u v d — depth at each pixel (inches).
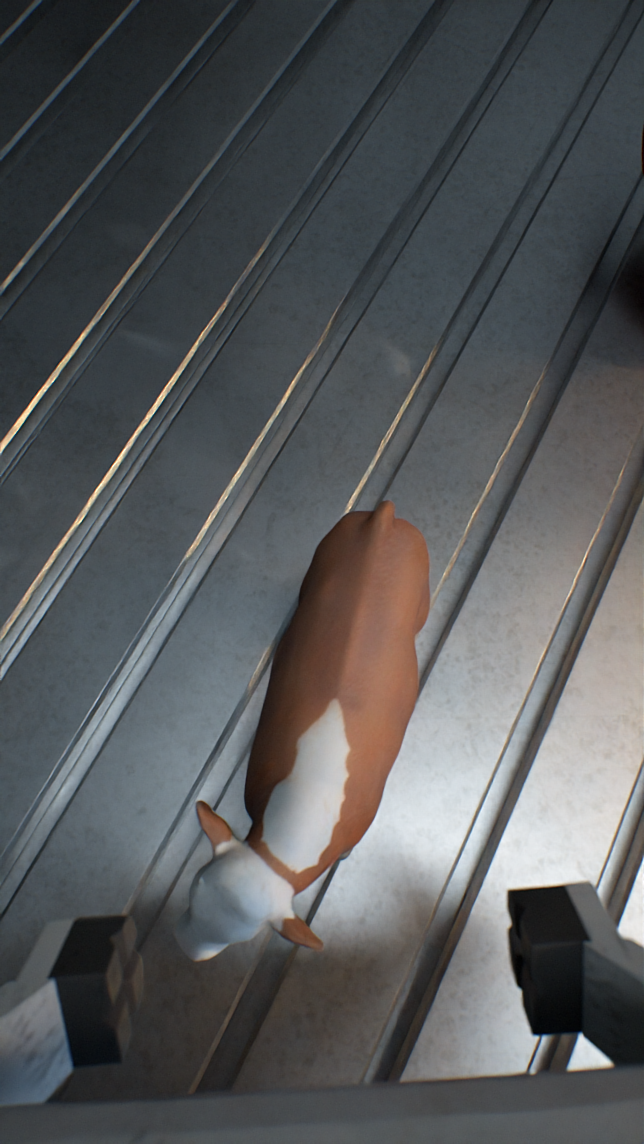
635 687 10.83
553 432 12.16
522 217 14.19
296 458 11.98
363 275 13.21
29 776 10.37
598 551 12.02
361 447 12.05
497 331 12.78
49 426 12.13
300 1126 3.35
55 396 12.71
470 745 10.55
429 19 15.69
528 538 11.57
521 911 5.20
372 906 9.87
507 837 10.16
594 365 12.58
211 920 7.17
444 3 16.06
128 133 14.22
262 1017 9.47
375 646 8.23
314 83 14.62
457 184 13.82
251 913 6.95
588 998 4.84
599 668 10.92
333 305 12.93
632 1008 4.52
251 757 8.29
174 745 10.52
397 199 13.69
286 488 11.81
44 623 11.07
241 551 11.46
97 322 12.86
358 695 8.02
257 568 11.37
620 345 12.71
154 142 14.10
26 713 10.65
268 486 11.81
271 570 11.37
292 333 12.74
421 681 10.96
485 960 9.67
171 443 12.05
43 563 11.37
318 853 7.39
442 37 15.06
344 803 7.63
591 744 10.57
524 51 14.95
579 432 12.17
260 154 14.02
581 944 4.82
